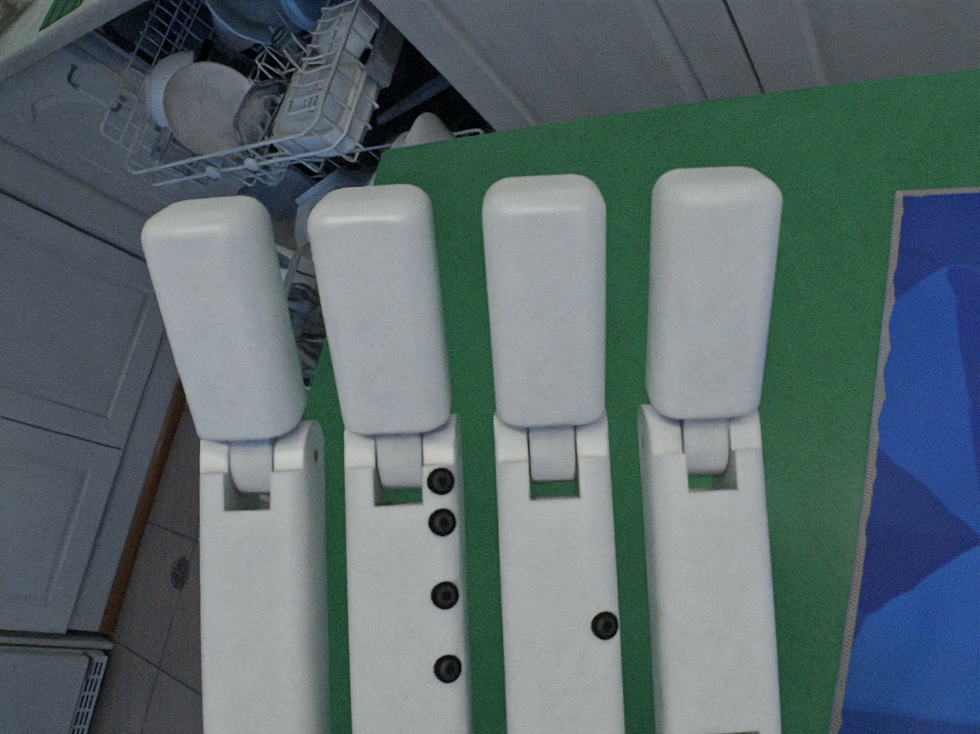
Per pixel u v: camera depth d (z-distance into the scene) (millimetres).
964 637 268
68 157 1556
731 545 88
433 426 90
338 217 78
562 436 93
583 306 82
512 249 79
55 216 1711
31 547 1695
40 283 1688
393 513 91
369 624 89
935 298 316
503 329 84
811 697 292
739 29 754
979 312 304
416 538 90
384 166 571
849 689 285
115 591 1918
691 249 79
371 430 90
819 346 340
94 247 1792
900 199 339
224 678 89
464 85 978
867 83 369
